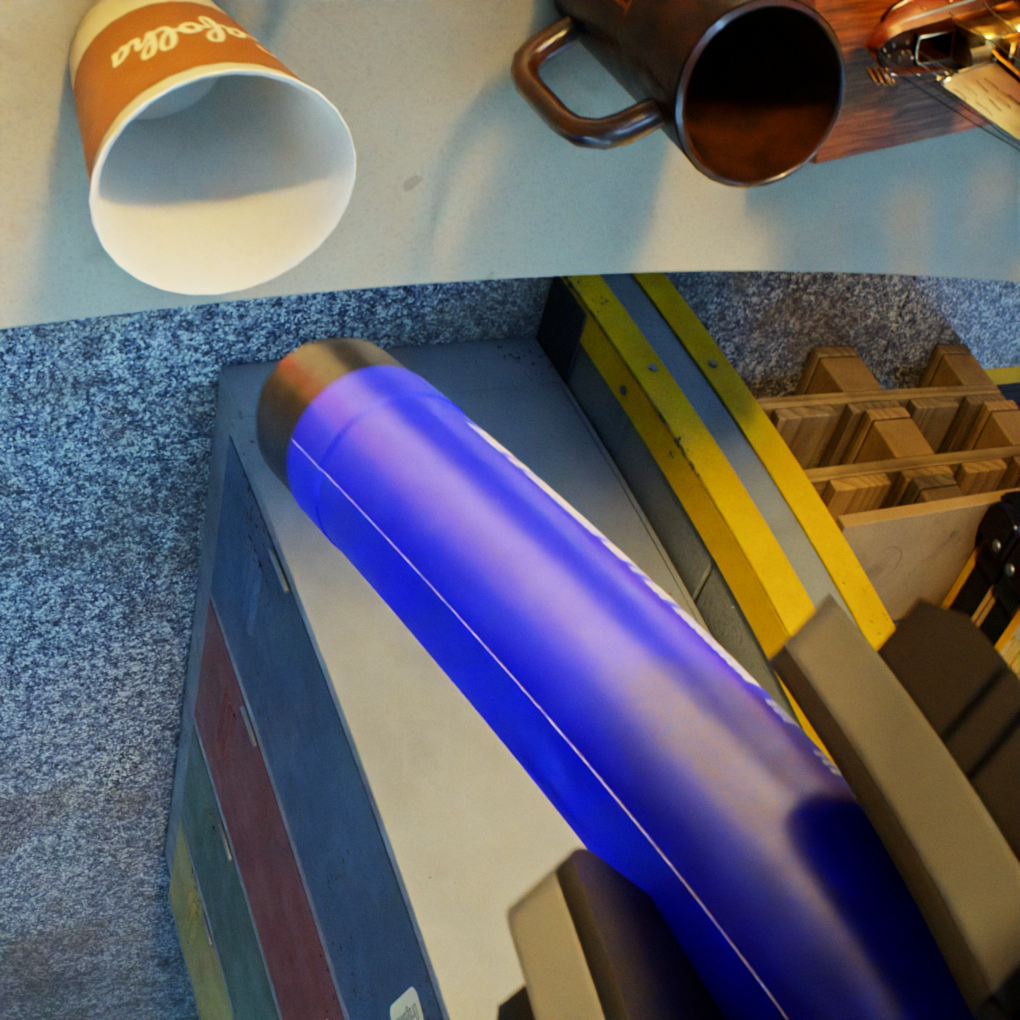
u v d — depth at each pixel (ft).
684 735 0.305
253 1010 6.090
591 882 0.282
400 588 0.418
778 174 1.226
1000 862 0.170
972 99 1.103
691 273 5.023
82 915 8.827
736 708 0.304
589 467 4.744
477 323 5.107
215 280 1.299
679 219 1.671
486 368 5.077
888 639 0.238
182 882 7.520
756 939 0.266
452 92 1.462
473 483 0.404
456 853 3.802
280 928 5.348
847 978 0.240
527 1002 0.288
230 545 5.219
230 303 4.831
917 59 1.184
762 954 0.263
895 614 4.788
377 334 5.077
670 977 0.273
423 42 1.397
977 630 0.212
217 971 6.853
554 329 5.035
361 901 4.197
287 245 1.288
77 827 7.822
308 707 4.497
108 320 4.801
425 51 1.408
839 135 1.391
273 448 0.501
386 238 1.642
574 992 0.259
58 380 4.999
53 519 5.628
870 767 0.213
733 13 1.042
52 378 4.985
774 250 1.738
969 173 1.614
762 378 5.647
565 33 1.309
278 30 1.365
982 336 5.597
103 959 9.511
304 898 4.907
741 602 4.044
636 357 4.556
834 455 5.468
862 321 5.397
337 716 4.190
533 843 3.809
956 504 4.231
